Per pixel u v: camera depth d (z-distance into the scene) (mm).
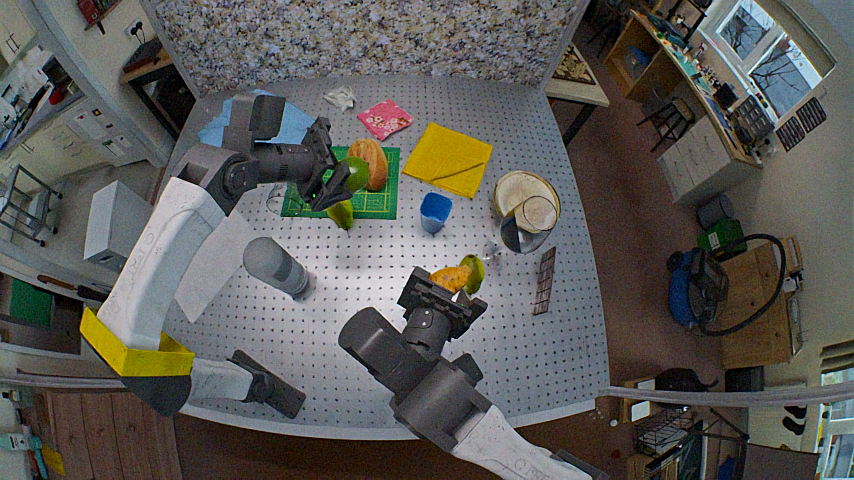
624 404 1319
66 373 610
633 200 1863
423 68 879
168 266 216
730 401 253
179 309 582
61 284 562
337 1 614
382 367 275
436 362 305
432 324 357
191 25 550
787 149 987
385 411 563
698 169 1586
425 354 330
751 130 1230
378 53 809
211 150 256
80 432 424
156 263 200
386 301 648
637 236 1757
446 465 1206
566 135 1446
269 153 336
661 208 1876
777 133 1054
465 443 237
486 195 763
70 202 1433
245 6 559
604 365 629
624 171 1952
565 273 706
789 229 1060
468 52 817
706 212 1781
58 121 871
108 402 648
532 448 243
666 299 1612
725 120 1333
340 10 644
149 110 1360
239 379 395
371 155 681
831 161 580
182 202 224
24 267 450
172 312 576
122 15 798
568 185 803
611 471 1196
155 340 201
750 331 1206
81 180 1522
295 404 538
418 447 1233
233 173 263
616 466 1207
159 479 758
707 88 1470
